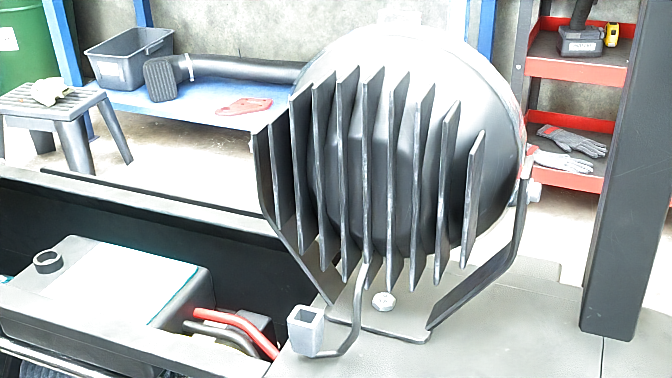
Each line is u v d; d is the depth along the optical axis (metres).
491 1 2.234
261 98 2.464
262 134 0.493
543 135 2.230
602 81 1.778
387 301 0.532
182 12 2.867
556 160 2.074
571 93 2.383
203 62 2.517
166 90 2.447
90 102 2.247
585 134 2.255
